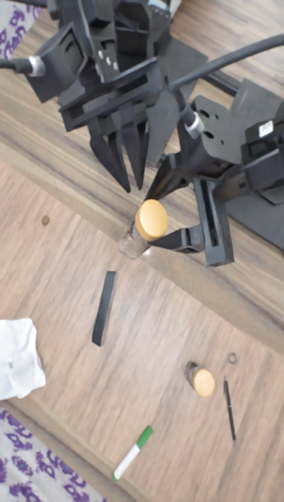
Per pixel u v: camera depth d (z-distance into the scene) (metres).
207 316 0.613
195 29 1.906
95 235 0.659
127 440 0.565
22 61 0.164
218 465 0.551
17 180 0.695
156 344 0.604
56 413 0.579
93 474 0.555
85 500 0.505
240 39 1.880
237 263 0.638
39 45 0.783
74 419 0.576
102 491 0.548
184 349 0.600
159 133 0.684
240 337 0.602
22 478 0.453
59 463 0.548
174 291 0.627
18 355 0.565
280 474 0.545
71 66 0.189
